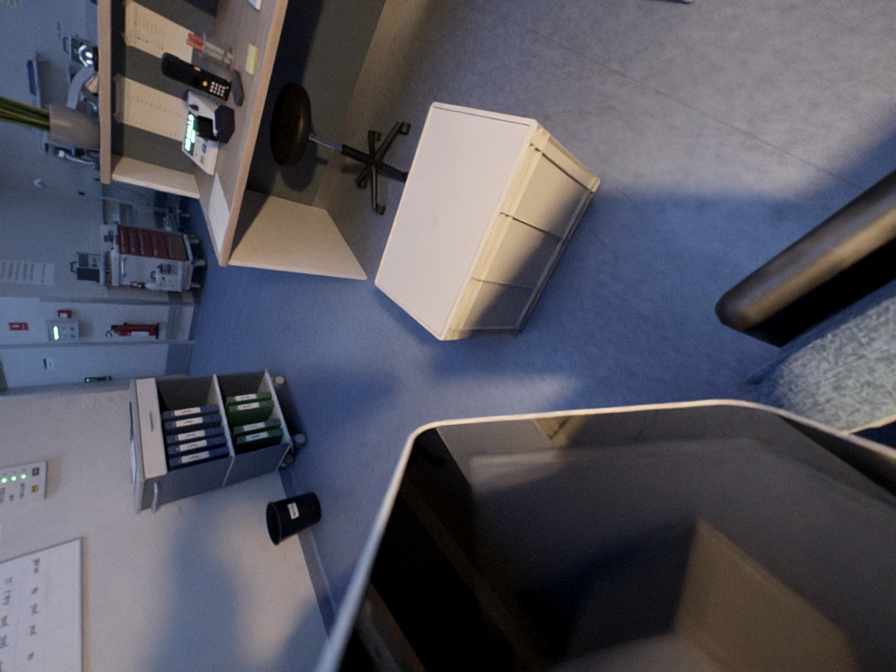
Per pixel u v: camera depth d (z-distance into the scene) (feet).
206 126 4.265
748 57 2.675
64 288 13.798
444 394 5.108
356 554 6.980
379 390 6.294
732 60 2.742
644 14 3.171
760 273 0.395
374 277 6.337
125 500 7.080
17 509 6.222
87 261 13.739
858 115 2.296
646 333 3.210
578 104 3.617
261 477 8.757
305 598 7.503
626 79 3.288
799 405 0.333
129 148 5.157
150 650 5.893
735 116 2.736
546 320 3.923
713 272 2.852
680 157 2.997
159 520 7.140
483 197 2.818
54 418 7.407
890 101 2.203
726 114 2.774
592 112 3.517
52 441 7.127
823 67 2.402
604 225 3.456
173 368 19.368
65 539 6.272
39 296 13.078
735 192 2.745
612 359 3.427
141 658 5.784
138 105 4.861
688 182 2.960
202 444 7.202
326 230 6.948
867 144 2.272
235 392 9.204
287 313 9.278
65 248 15.062
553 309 3.860
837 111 2.361
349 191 6.900
